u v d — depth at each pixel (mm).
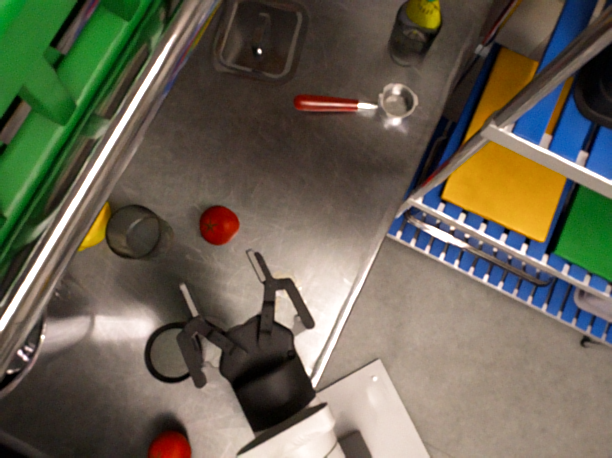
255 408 421
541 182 995
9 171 142
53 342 572
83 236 150
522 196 988
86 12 177
